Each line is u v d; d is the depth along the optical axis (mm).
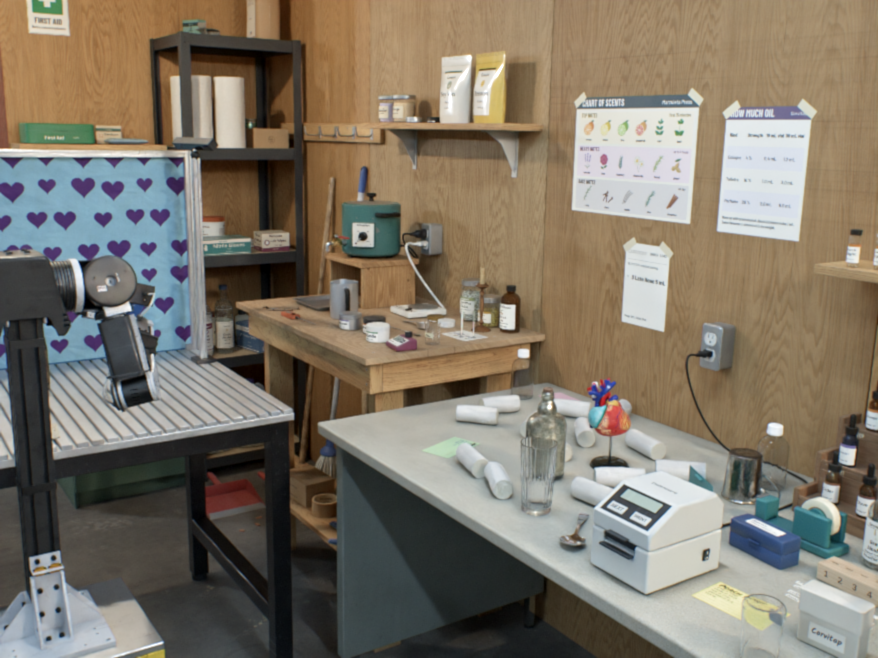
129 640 1799
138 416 2208
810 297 1910
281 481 2326
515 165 2678
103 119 3723
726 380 2117
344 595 2342
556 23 2472
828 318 1880
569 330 2560
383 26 3221
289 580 2396
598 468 1862
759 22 1943
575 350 2548
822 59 1831
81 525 3407
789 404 1981
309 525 2904
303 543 3295
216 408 2307
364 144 3423
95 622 1843
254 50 4009
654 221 2252
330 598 2911
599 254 2427
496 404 2334
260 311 2902
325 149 3695
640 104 2248
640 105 2249
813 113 1858
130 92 3762
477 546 2567
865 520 1644
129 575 3035
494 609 2843
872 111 1755
